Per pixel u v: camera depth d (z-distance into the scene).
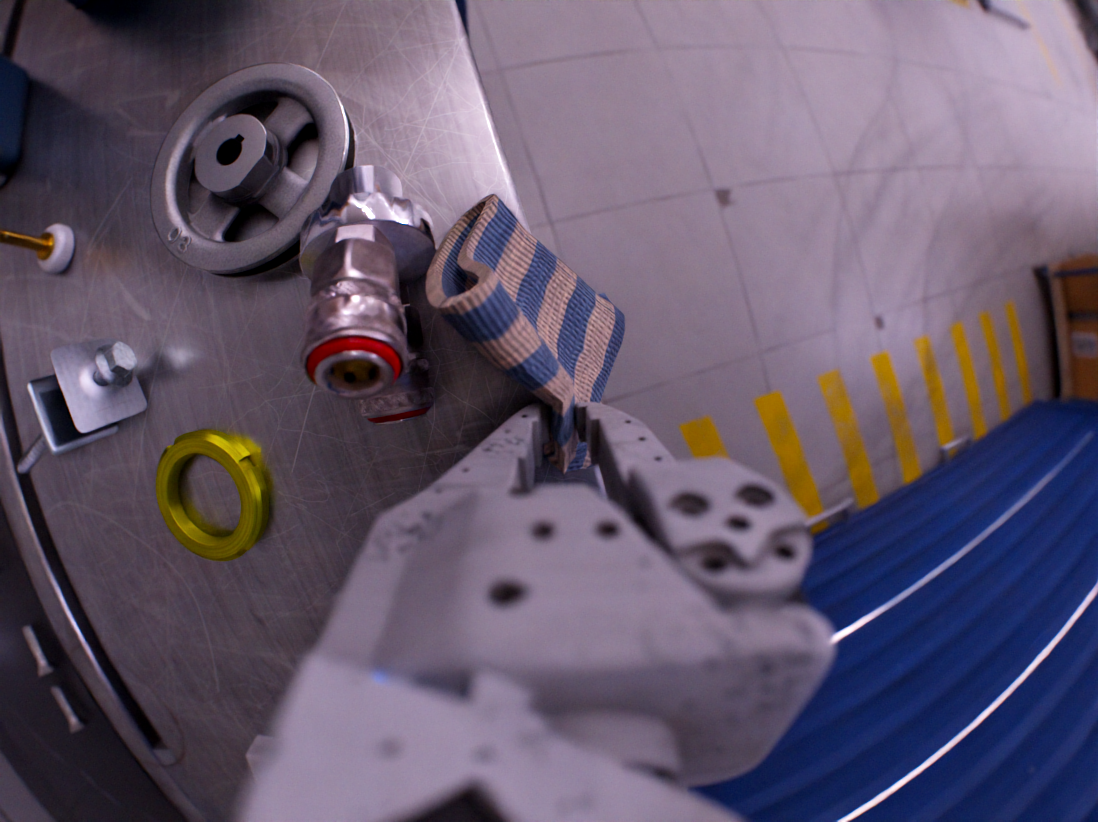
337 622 0.053
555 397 0.119
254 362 0.158
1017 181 1.089
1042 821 0.209
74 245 0.138
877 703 0.548
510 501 0.063
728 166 0.951
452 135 0.158
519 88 0.875
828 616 0.793
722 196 0.958
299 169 0.152
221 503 0.162
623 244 0.944
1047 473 0.821
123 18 0.122
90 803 0.163
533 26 0.858
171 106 0.138
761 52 0.926
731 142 0.946
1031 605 0.531
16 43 0.103
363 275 0.105
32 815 0.150
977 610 0.607
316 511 0.168
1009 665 0.456
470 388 0.170
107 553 0.156
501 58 0.861
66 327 0.142
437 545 0.061
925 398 1.096
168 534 0.160
